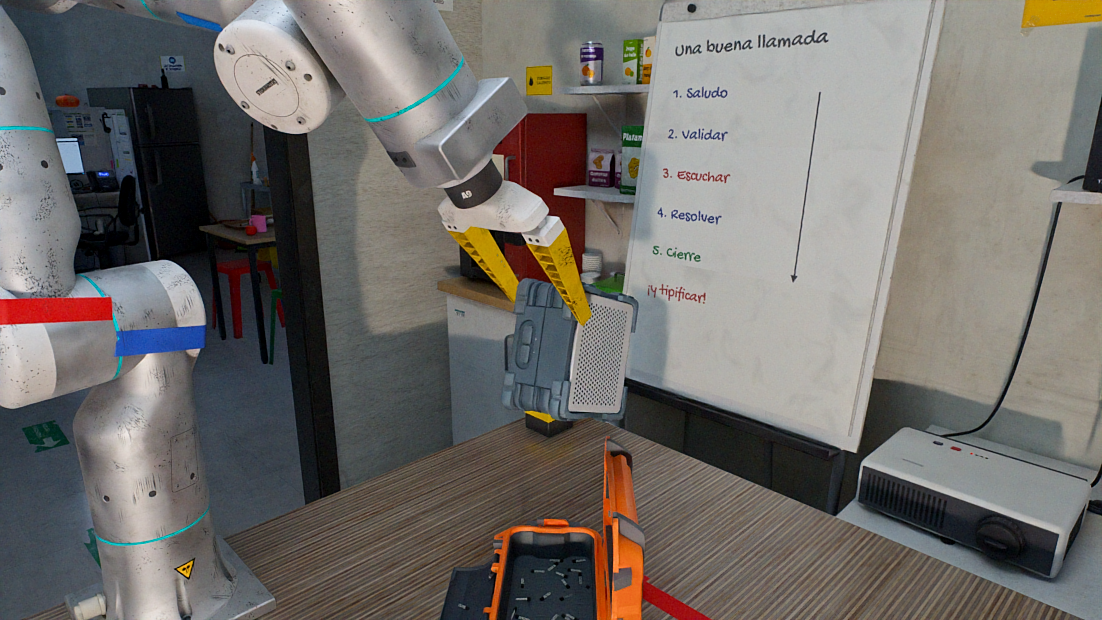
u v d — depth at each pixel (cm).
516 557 96.7
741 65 143.0
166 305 75.9
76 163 611.1
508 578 90.2
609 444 88.9
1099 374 134.8
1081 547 113.0
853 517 121.5
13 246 66.0
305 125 58.6
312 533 103.5
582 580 92.1
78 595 87.8
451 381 233.8
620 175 197.1
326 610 87.5
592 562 94.2
